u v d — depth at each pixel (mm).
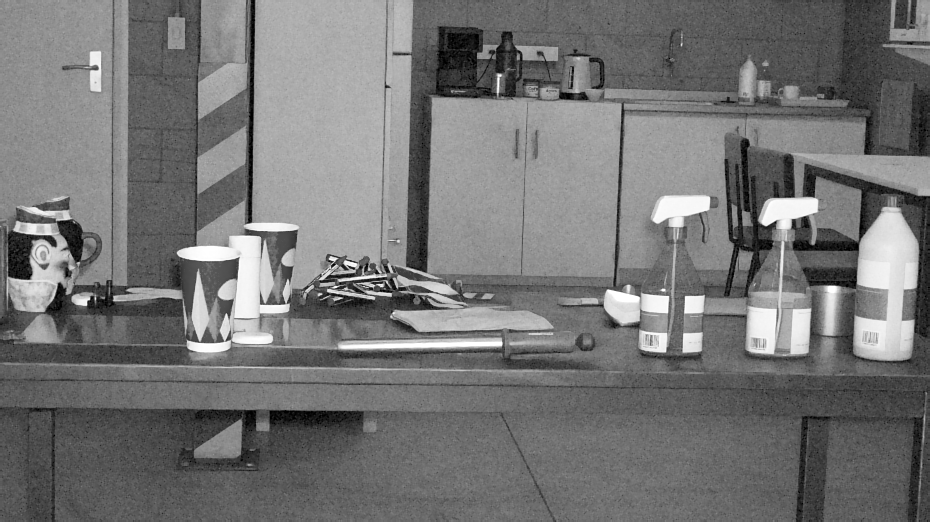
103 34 6484
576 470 4845
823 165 6575
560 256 8277
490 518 4344
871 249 2530
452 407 2455
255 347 2496
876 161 6712
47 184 6542
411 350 2454
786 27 8789
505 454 5001
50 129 6515
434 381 2391
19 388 2396
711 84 8795
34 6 6448
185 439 5057
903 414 2517
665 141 8281
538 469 4842
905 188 5675
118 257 6589
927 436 2519
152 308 2802
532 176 8211
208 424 4749
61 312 2737
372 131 5081
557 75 8719
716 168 8322
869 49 8424
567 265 8286
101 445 4955
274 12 5008
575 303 2965
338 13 5025
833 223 8411
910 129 7581
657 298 2510
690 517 4410
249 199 5192
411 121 8685
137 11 6468
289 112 5052
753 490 4692
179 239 6600
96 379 2349
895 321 2529
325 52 5037
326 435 5161
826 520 4423
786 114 8337
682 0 8723
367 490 4568
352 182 5097
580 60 8435
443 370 2390
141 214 6574
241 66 4622
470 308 2785
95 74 6497
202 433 4751
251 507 4374
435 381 2391
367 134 5081
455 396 2453
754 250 6017
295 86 5043
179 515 4284
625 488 4670
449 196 8189
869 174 6055
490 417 5469
